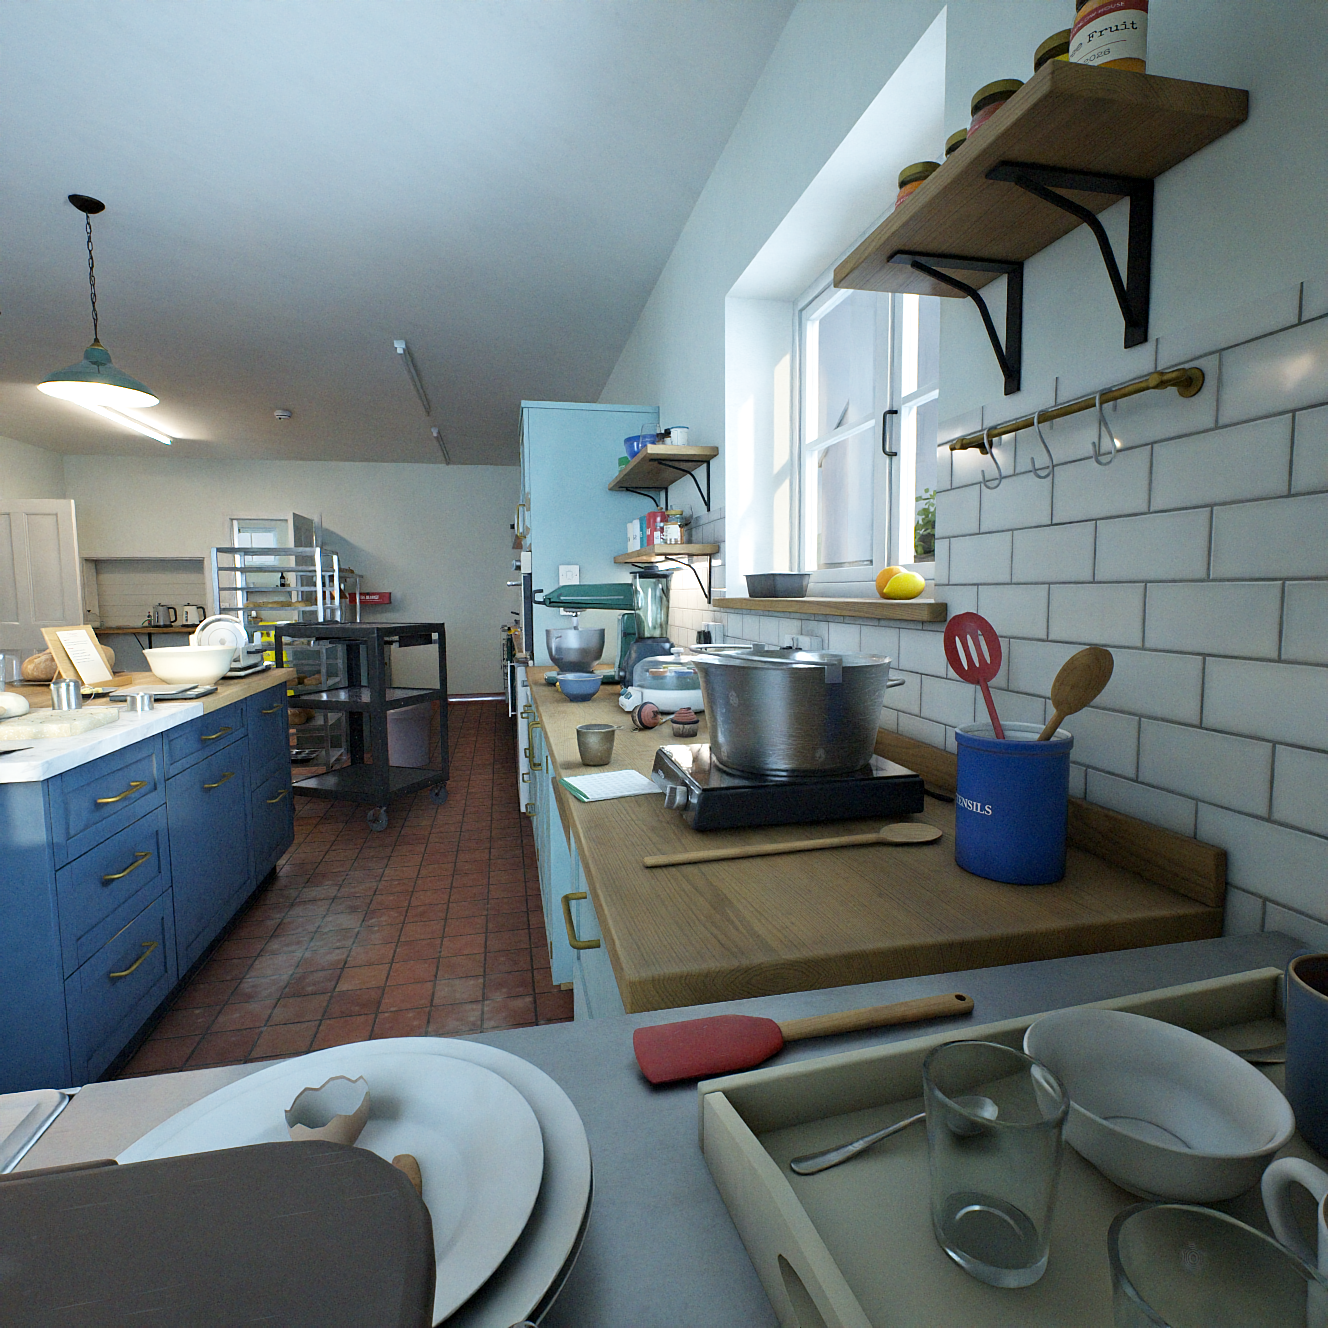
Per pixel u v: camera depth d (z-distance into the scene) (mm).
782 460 2434
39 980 1560
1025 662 1044
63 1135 454
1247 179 720
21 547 5915
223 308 3585
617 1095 485
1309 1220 377
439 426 6168
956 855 883
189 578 7761
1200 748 785
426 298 3487
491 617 8212
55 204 2620
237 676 2904
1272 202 698
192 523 7520
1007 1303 334
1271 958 655
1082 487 934
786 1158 421
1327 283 654
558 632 2572
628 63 1947
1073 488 949
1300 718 686
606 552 3336
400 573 7976
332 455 7414
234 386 4928
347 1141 400
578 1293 349
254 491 7616
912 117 1466
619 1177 417
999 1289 341
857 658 1229
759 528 2436
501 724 6956
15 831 1529
